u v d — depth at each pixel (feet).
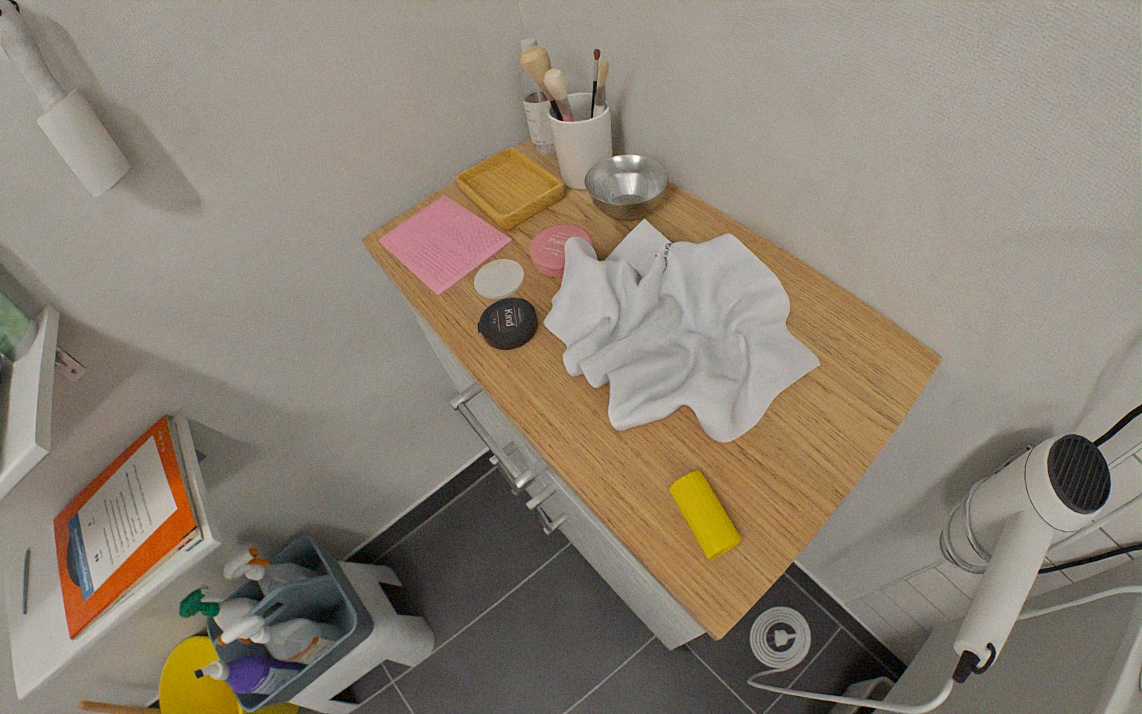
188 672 2.921
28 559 1.623
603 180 1.945
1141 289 0.722
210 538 1.653
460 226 1.998
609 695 3.183
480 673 3.377
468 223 2.006
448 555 3.967
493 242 1.915
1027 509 0.951
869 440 1.265
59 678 2.146
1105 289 0.811
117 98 1.207
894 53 0.975
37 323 1.301
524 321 1.615
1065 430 1.076
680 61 1.561
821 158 1.365
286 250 2.024
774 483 1.246
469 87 2.141
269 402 2.414
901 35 0.930
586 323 1.566
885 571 2.349
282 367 2.356
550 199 1.982
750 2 1.201
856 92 1.132
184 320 1.847
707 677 3.157
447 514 4.183
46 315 1.315
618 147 2.165
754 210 1.742
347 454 3.058
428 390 3.233
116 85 1.180
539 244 1.805
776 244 1.754
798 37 1.162
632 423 1.351
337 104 1.796
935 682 1.661
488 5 1.929
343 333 2.508
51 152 1.126
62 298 1.398
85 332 1.532
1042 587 1.372
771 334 1.487
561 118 1.895
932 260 1.237
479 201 2.001
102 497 1.741
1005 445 1.310
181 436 1.962
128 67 1.177
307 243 2.078
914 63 0.949
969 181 1.009
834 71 1.145
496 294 1.749
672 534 1.214
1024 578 0.835
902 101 1.039
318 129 1.807
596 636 3.454
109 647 2.392
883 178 1.226
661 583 1.171
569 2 1.769
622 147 2.142
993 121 0.867
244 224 1.820
